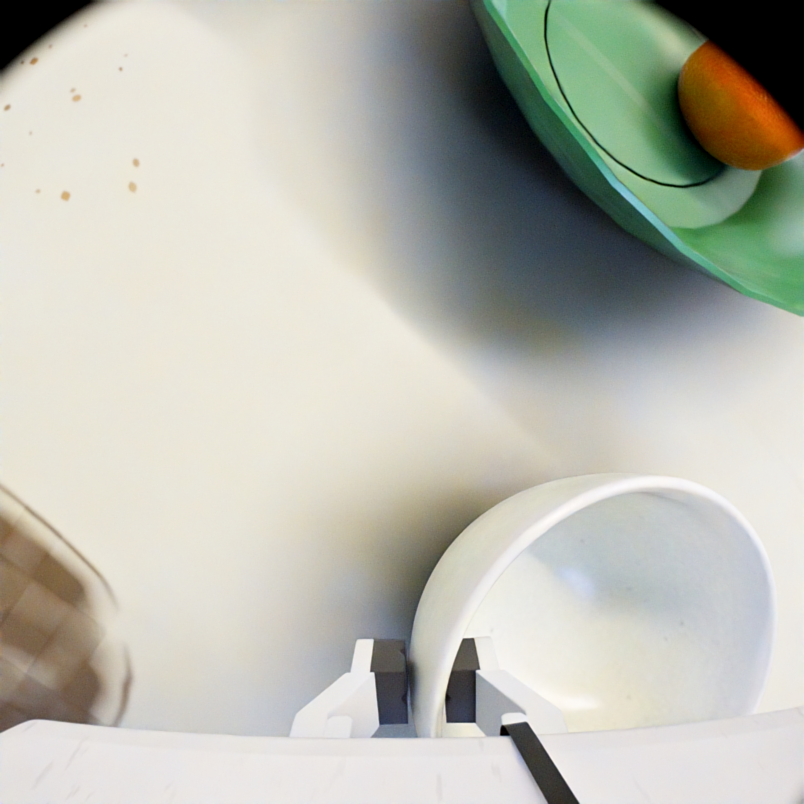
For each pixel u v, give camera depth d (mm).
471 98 171
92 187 148
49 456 155
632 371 198
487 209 178
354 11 159
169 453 163
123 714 169
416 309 176
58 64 139
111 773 84
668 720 161
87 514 160
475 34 169
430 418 182
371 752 88
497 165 177
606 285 192
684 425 207
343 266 169
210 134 154
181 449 164
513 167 178
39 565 157
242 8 150
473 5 122
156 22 145
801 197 178
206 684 175
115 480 161
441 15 165
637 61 174
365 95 163
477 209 177
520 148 178
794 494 228
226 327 163
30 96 139
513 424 189
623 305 194
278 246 163
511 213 180
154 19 144
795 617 239
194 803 78
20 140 141
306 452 173
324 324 170
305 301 167
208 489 167
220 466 167
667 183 182
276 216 162
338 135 163
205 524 169
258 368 167
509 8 159
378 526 182
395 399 178
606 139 174
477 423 186
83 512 159
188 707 174
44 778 82
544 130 127
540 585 186
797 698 250
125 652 167
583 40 168
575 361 192
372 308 173
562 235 185
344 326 171
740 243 175
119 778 83
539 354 188
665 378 202
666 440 206
